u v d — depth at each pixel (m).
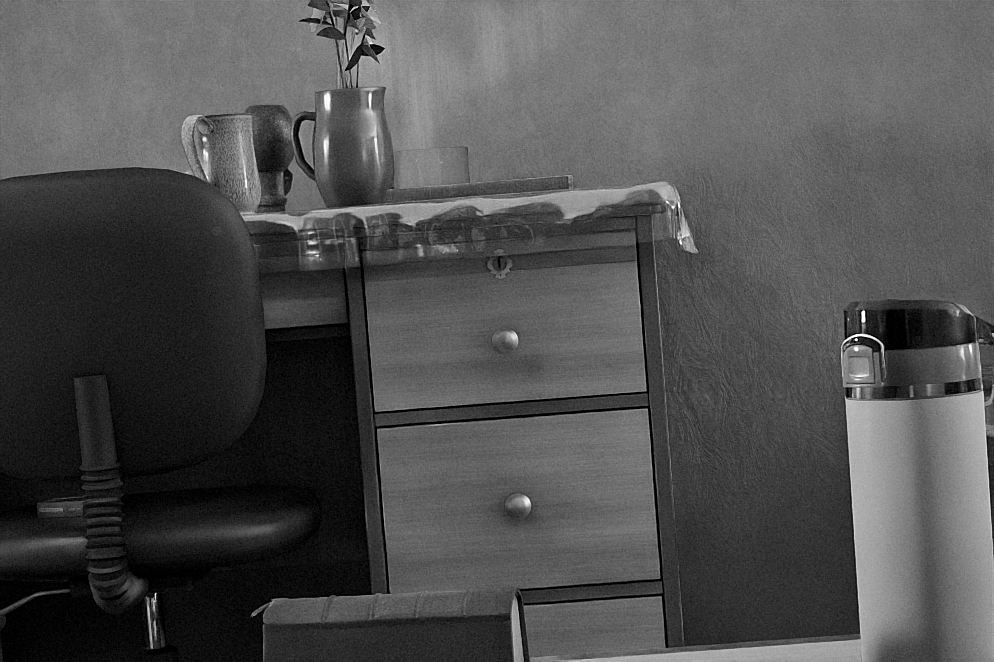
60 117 3.635
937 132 3.589
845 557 3.623
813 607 3.629
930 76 3.586
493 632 1.452
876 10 3.584
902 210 3.596
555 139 3.610
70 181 2.877
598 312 3.040
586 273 3.038
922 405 1.455
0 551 3.009
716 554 3.630
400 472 3.058
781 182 3.601
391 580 3.065
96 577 2.907
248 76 3.622
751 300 3.611
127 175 2.882
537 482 3.052
